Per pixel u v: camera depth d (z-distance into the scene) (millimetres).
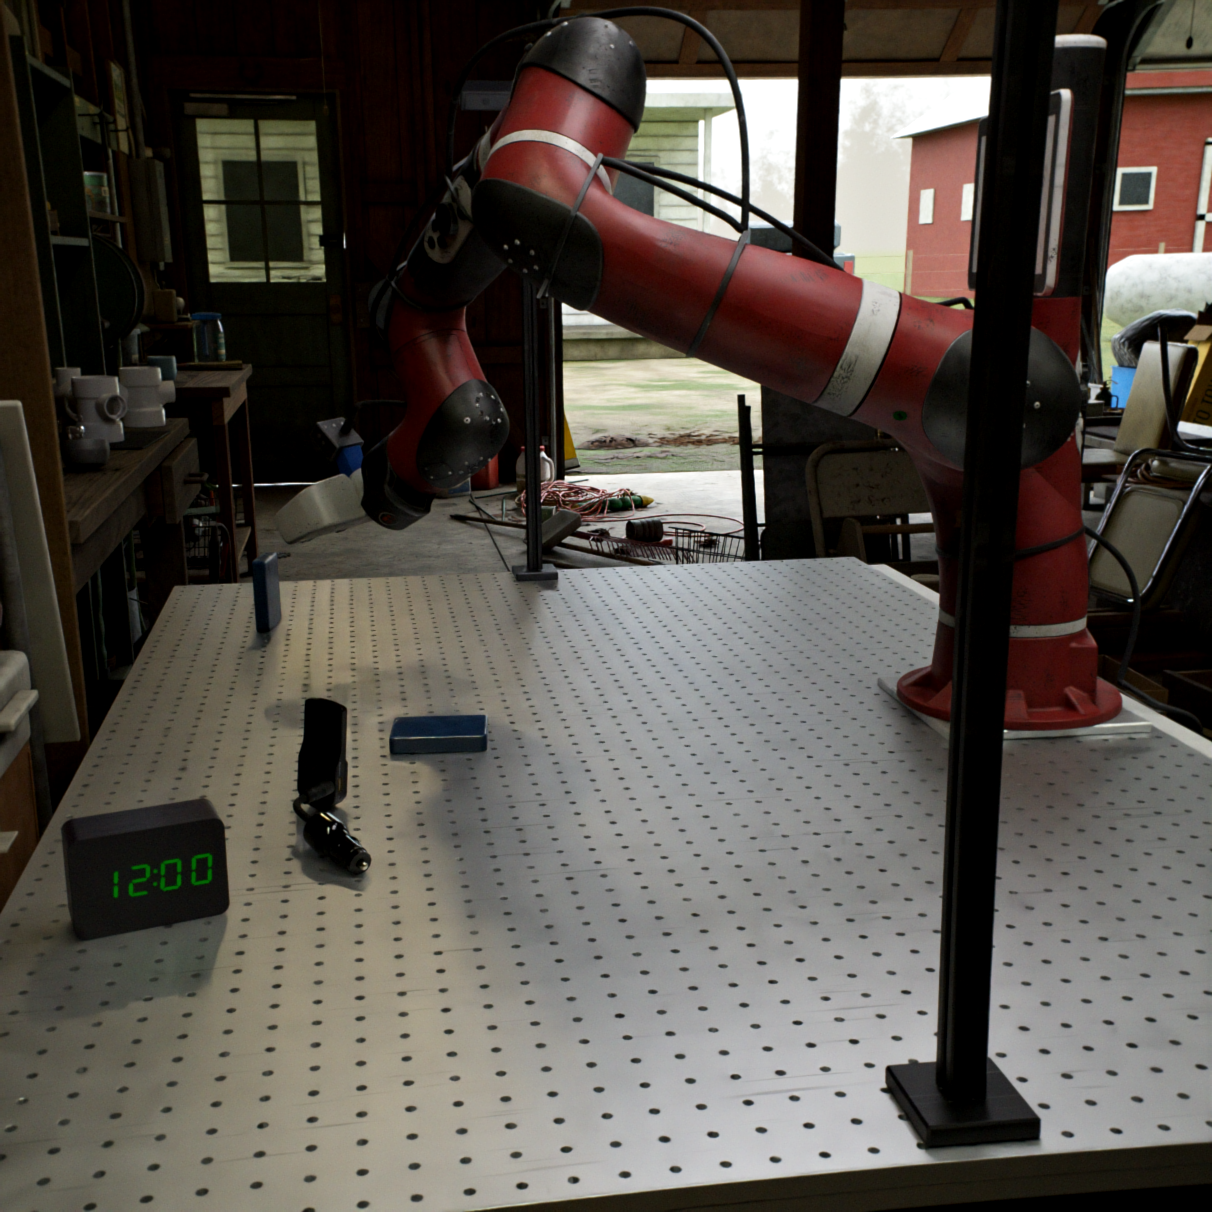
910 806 1217
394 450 1578
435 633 1799
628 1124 778
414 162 7838
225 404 4815
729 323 1148
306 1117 789
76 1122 792
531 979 932
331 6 7603
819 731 1410
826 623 1825
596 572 2140
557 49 1193
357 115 7743
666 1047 851
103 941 996
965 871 745
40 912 1043
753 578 2087
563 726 1433
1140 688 3381
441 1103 799
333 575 5806
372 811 1218
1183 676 3811
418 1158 752
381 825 1188
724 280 1136
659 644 1735
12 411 1592
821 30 3734
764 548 3823
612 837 1157
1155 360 5487
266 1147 764
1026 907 1032
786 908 1029
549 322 7954
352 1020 886
